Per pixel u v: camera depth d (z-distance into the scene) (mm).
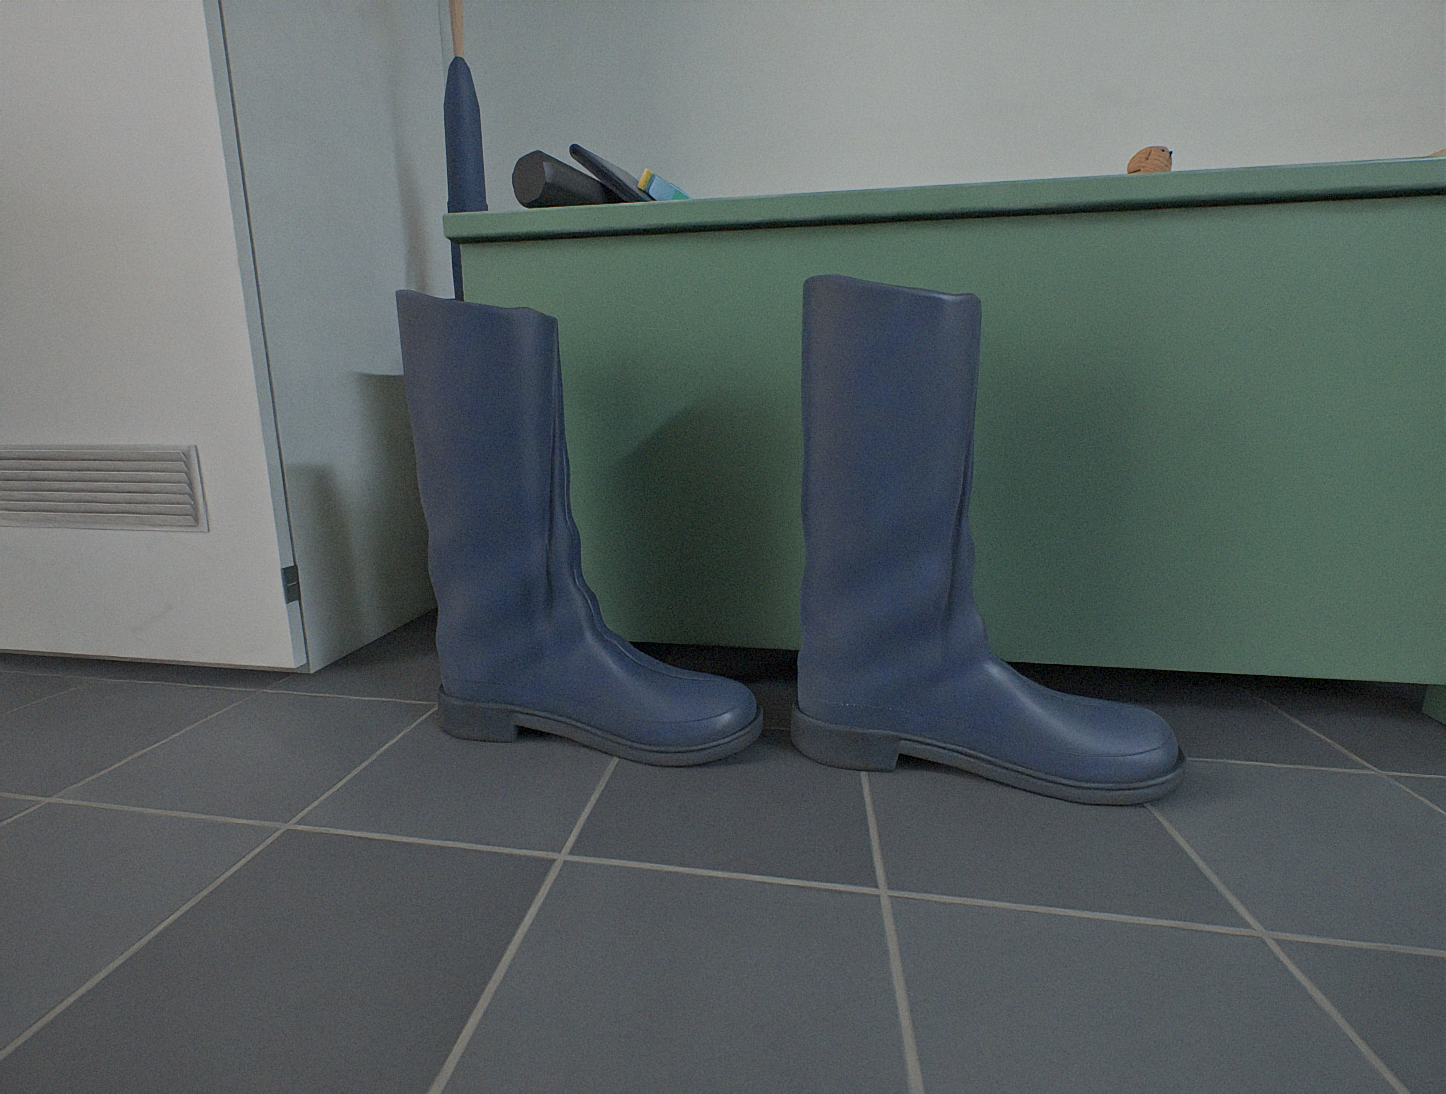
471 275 627
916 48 850
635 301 607
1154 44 808
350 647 791
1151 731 487
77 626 745
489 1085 281
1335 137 798
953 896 390
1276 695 663
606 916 375
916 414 460
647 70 908
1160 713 625
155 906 384
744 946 354
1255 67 797
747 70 888
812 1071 286
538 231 597
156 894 394
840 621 508
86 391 678
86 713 634
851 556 491
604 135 934
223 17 595
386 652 794
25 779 519
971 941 356
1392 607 556
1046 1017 311
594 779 516
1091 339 552
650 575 660
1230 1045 297
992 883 400
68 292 658
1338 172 491
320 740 580
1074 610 600
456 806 481
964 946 353
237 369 644
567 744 571
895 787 503
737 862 420
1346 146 798
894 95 865
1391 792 494
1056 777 485
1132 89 822
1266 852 427
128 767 537
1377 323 517
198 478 675
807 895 391
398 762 542
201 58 586
